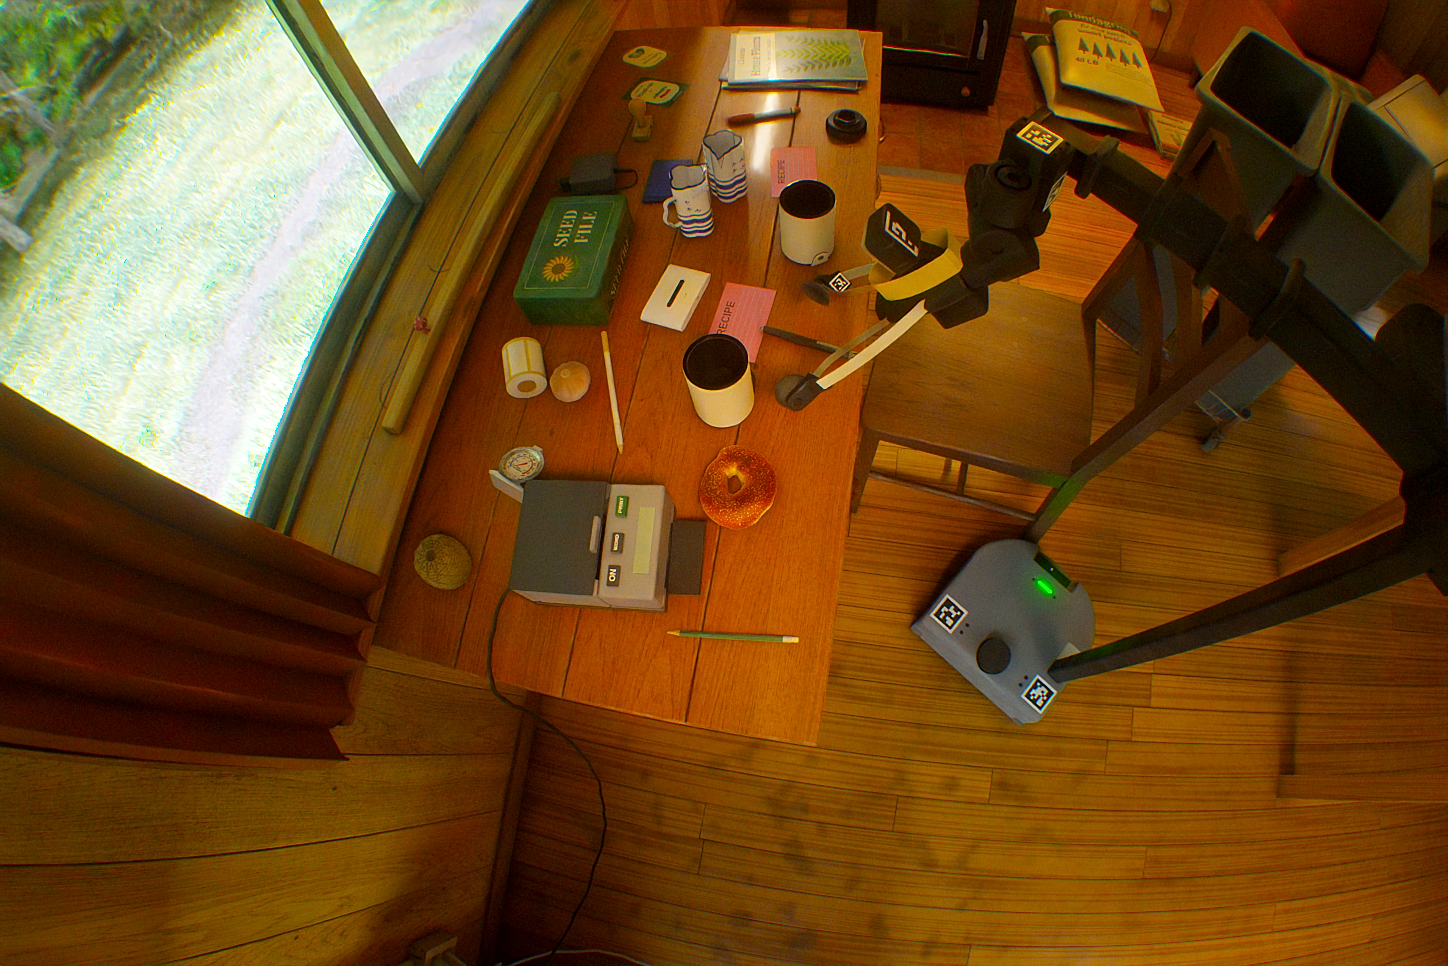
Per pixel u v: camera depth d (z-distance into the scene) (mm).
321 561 615
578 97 1134
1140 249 928
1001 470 1134
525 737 1388
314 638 619
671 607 760
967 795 1289
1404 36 1326
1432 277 1598
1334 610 1283
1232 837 1144
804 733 694
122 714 372
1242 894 1085
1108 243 1757
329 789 746
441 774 1051
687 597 763
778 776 1354
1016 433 1090
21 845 289
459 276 855
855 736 1366
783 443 818
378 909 843
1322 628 1274
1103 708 1311
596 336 909
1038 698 1198
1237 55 959
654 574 690
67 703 318
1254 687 1261
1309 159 761
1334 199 745
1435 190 971
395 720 909
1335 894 1018
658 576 702
